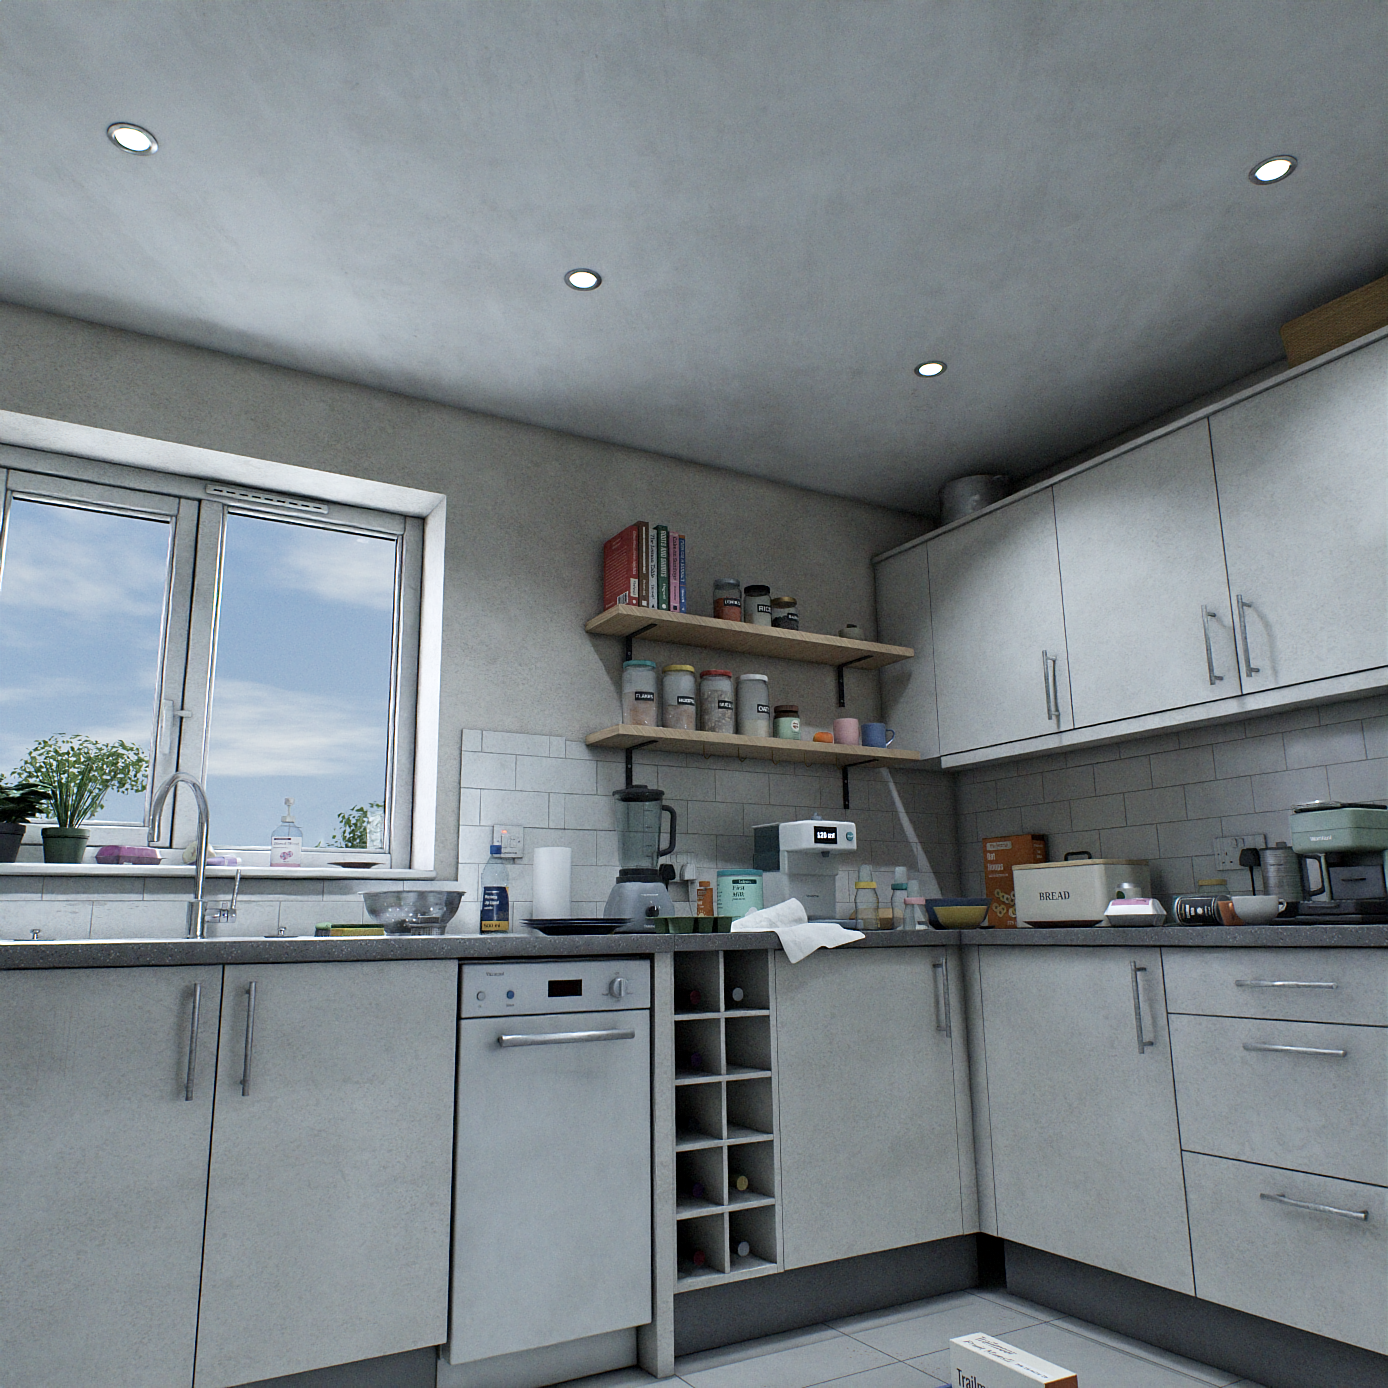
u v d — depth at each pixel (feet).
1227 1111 7.465
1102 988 8.423
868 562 12.639
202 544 9.585
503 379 9.838
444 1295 6.922
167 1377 6.103
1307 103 6.657
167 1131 6.326
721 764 11.053
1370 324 8.139
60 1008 6.176
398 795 10.041
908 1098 9.125
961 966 9.699
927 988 9.449
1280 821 9.259
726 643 11.078
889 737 12.141
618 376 9.813
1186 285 8.535
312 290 8.444
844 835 10.183
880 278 8.388
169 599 9.445
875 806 11.964
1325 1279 6.813
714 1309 8.108
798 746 10.716
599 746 10.393
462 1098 7.236
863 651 11.471
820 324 9.015
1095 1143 8.345
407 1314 6.792
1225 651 8.731
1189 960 7.815
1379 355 7.907
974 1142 9.398
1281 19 6.035
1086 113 6.714
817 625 12.075
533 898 9.377
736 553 11.695
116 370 8.857
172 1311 6.173
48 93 6.443
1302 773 9.136
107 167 7.068
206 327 8.935
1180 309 8.867
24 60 6.199
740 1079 8.866
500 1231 7.198
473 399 10.199
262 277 8.269
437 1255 6.946
